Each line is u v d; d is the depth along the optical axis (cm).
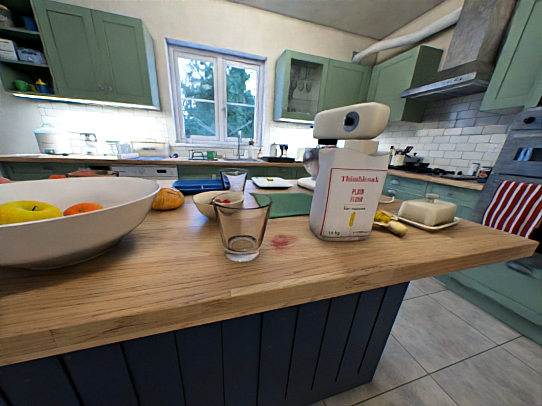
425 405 81.0
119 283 24.0
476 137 169.2
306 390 74.6
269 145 265.4
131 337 20.9
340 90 235.3
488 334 114.9
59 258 23.4
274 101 245.4
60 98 170.0
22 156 155.0
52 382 42.1
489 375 93.4
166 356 48.8
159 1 187.2
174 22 195.4
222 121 250.6
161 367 49.6
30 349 18.2
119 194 40.6
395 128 243.1
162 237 36.0
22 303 20.5
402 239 40.1
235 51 219.9
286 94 218.5
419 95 180.8
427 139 207.7
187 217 46.1
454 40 164.3
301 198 67.2
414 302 136.8
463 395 85.1
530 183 105.5
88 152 189.2
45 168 160.3
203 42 207.4
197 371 53.8
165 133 225.8
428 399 83.1
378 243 37.8
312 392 76.5
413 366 95.7
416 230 45.1
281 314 55.6
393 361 97.5
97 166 182.3
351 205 34.9
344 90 236.7
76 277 24.7
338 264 30.2
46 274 24.9
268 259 30.6
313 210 39.6
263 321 54.5
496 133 157.3
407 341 108.2
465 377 92.0
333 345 69.1
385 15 211.3
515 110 136.7
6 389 39.7
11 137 190.5
